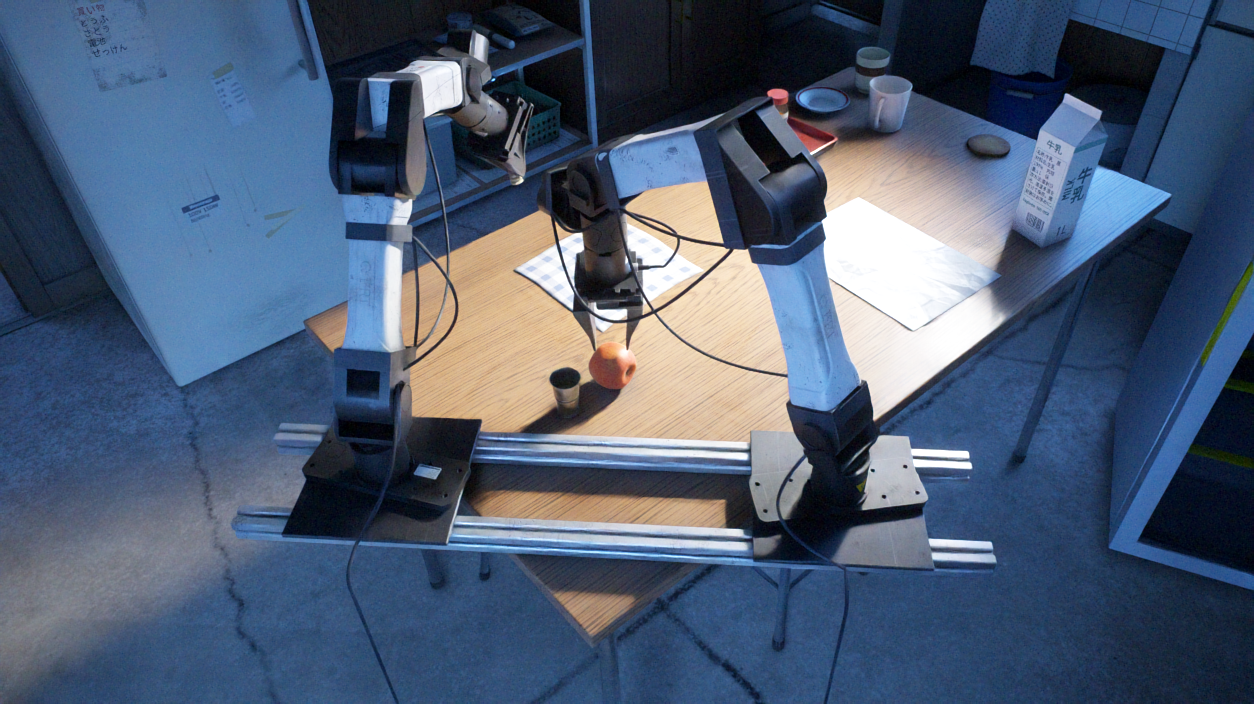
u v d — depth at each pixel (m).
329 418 2.221
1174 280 1.893
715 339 1.337
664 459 1.134
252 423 2.217
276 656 1.745
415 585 1.855
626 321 0.991
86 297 2.612
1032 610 1.768
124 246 1.995
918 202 1.593
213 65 1.927
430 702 1.666
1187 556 1.785
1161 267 2.567
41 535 1.981
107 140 1.865
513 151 1.370
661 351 1.321
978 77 3.400
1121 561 1.846
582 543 1.038
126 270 2.024
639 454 1.134
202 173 2.027
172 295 2.124
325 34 2.729
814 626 1.758
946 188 1.624
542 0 2.967
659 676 1.690
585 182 1.037
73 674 1.730
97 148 1.860
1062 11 2.477
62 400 2.300
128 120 1.872
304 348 2.421
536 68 3.184
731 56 3.365
